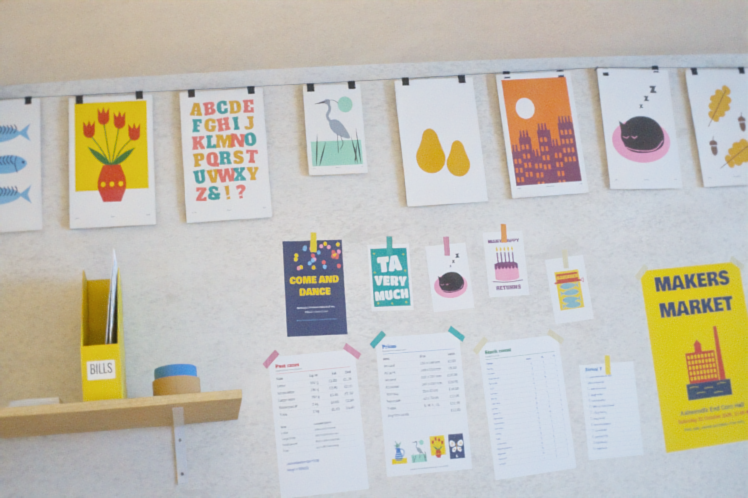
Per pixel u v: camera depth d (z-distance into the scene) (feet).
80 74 9.147
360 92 9.554
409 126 9.549
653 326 9.507
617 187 9.734
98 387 7.865
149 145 9.151
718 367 9.512
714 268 9.733
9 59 8.731
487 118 9.735
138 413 8.062
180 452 8.622
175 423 8.527
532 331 9.327
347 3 8.659
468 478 8.942
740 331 9.627
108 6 8.216
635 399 9.322
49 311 8.739
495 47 9.664
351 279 9.193
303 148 9.403
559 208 9.636
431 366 9.118
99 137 9.099
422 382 9.074
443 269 9.335
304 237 9.217
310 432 8.835
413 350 9.128
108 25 8.475
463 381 9.130
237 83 9.453
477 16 9.104
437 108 9.629
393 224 9.364
